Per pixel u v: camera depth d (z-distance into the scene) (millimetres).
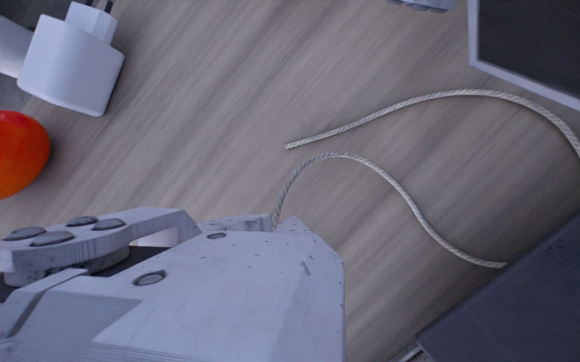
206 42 179
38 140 183
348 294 149
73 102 169
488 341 109
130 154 189
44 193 205
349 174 152
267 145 165
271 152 164
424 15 147
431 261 140
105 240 50
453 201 139
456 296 137
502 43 58
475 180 137
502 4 53
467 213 137
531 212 131
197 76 179
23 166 179
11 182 180
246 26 173
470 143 139
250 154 167
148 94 188
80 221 58
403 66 149
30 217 207
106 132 195
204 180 174
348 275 150
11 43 1210
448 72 143
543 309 105
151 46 189
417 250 142
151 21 190
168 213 68
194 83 179
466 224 137
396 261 144
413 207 141
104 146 194
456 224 138
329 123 157
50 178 205
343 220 152
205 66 178
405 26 149
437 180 142
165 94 184
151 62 189
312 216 156
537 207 131
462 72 141
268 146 165
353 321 148
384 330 144
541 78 55
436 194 141
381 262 146
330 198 154
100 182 193
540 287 106
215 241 54
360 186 151
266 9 170
